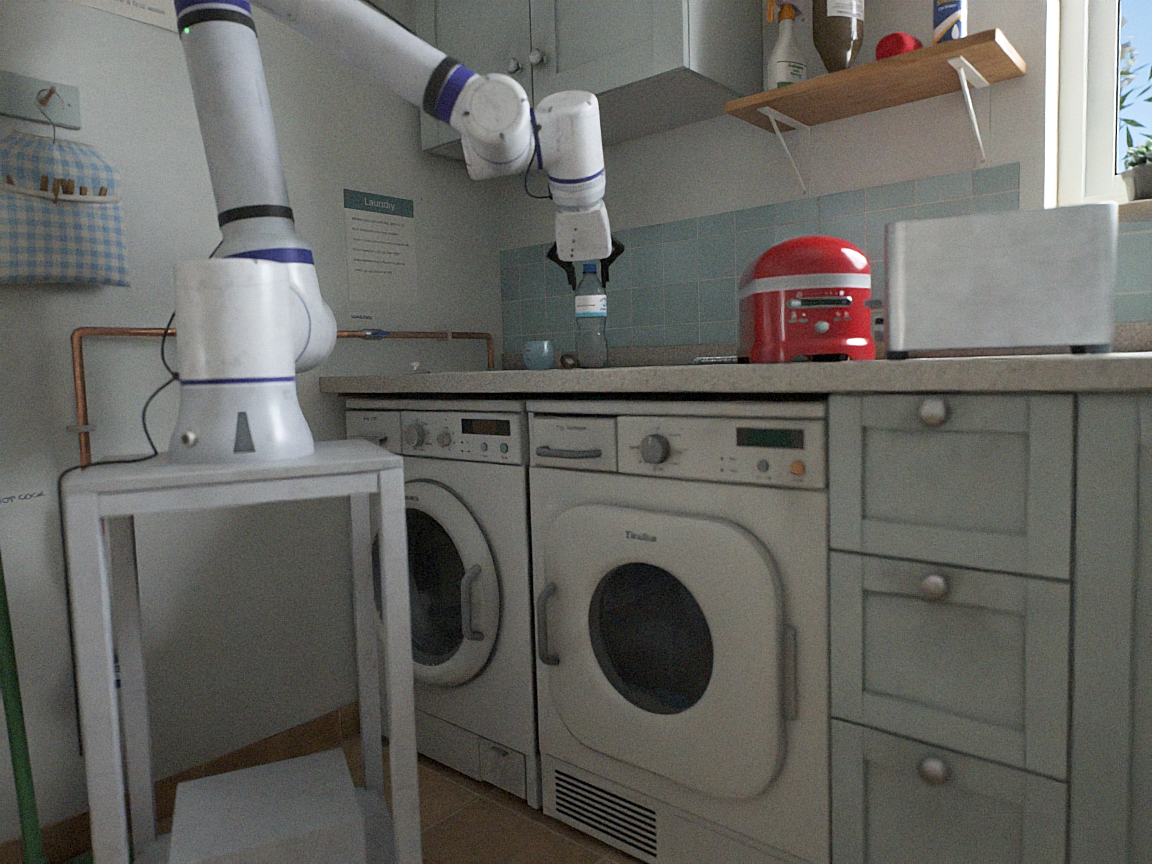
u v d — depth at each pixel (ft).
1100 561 2.880
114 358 5.029
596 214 4.602
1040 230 3.255
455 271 7.152
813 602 3.744
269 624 5.876
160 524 5.268
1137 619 2.841
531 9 5.679
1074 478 2.953
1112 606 2.866
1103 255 3.181
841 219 5.360
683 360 6.247
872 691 3.508
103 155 4.791
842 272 4.042
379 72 3.833
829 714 3.745
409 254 6.748
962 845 3.305
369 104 6.417
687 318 6.227
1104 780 2.926
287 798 3.991
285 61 5.856
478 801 5.396
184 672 5.413
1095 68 4.807
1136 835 2.895
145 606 5.209
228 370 3.571
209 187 5.456
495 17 5.956
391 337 6.460
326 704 6.259
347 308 6.311
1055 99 4.750
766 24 5.627
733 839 4.157
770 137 5.675
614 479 4.482
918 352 5.071
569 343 7.059
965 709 3.254
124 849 3.229
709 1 5.090
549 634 4.718
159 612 5.278
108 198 4.751
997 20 4.678
